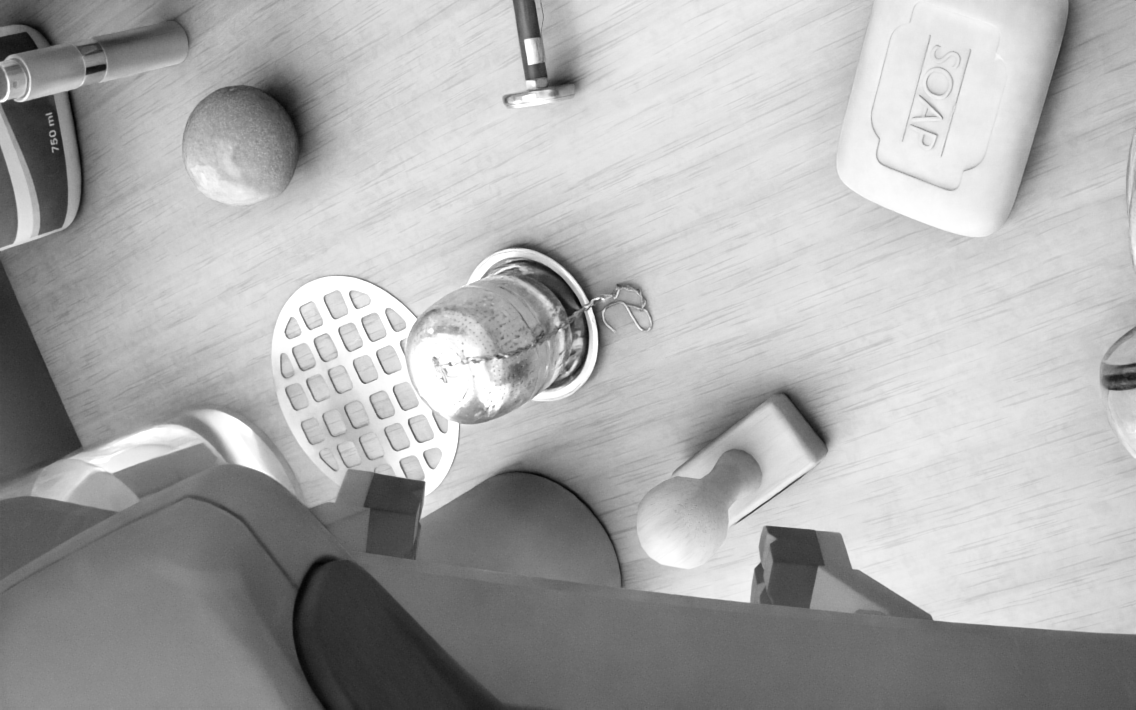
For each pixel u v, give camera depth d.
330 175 0.663
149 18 0.700
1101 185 0.513
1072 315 0.524
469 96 0.623
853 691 0.213
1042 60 0.492
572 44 0.597
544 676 0.204
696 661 0.215
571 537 0.608
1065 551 0.538
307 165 0.669
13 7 0.745
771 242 0.572
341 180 0.661
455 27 0.620
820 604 0.268
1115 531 0.529
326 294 0.676
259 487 0.117
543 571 0.585
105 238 0.739
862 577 0.267
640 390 0.608
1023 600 0.549
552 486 0.629
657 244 0.594
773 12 0.557
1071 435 0.531
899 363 0.556
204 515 0.109
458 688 0.121
